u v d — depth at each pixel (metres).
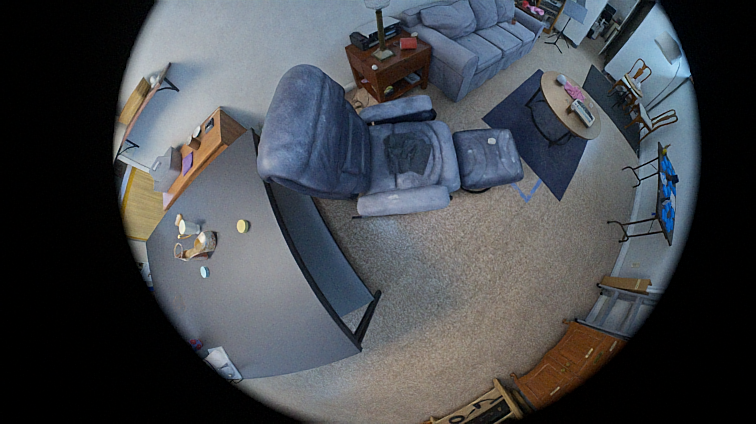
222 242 0.561
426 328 0.996
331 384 0.665
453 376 0.750
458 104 1.841
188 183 0.714
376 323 1.013
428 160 1.045
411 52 1.362
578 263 1.110
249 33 0.780
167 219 0.540
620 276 0.827
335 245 1.081
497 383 0.611
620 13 2.530
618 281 0.751
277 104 0.517
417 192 0.844
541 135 1.693
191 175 0.707
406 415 0.502
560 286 1.042
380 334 0.968
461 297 1.104
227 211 0.631
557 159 1.574
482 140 1.225
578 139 1.681
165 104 0.528
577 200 1.383
